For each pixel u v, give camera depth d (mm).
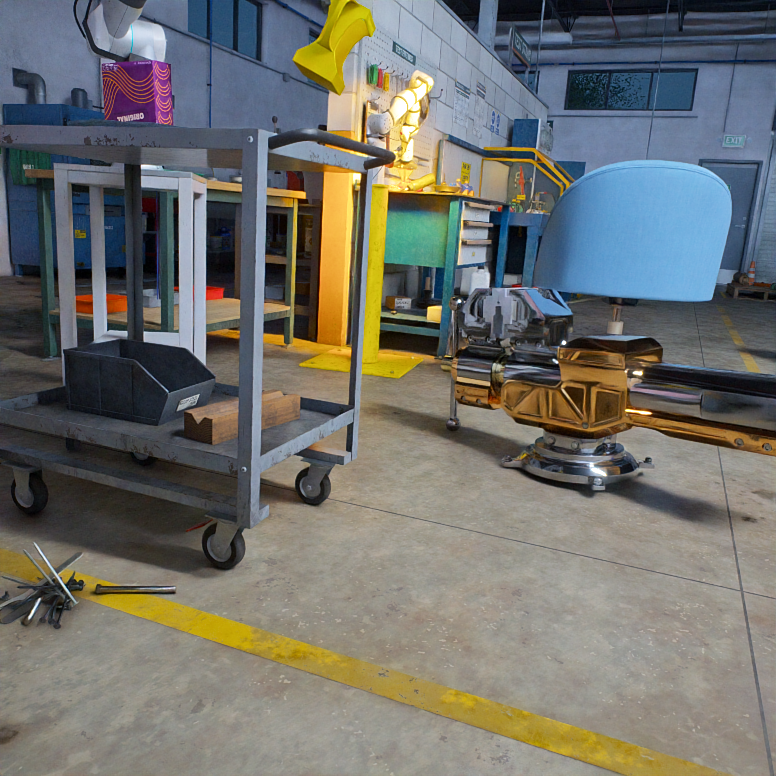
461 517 1843
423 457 2294
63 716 1040
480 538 1726
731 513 1988
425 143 4909
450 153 5258
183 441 1552
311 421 1765
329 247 4063
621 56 12408
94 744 990
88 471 1580
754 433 1768
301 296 4741
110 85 1666
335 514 1810
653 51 12205
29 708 1051
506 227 4893
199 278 2414
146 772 947
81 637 1231
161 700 1088
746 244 12216
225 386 1962
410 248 3988
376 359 3685
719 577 1604
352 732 1047
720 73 11889
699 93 12062
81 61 7135
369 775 967
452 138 5157
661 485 2177
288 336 3995
